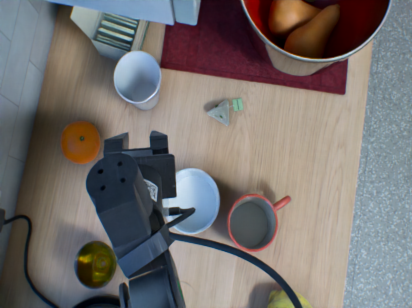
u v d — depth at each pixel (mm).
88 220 862
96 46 864
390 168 1786
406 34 1860
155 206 595
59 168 876
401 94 1826
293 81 891
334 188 867
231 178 871
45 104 894
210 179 815
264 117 887
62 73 902
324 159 875
